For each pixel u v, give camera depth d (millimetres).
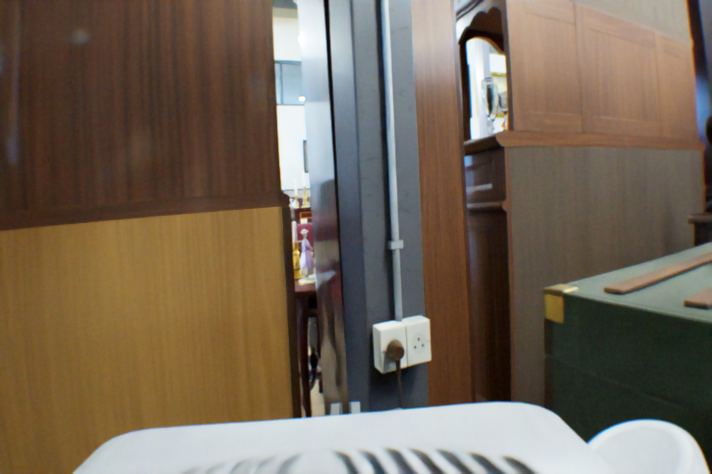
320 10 954
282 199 858
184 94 779
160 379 766
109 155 727
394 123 791
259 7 834
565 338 622
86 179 711
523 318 1140
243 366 830
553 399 650
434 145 1049
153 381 761
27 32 660
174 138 773
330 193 984
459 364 1088
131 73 740
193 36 783
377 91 776
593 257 1262
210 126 800
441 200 1059
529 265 1146
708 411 396
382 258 784
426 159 1040
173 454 51
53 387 688
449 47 1065
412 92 806
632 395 505
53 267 689
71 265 702
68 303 700
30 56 665
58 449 689
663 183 1440
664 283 595
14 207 660
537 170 1155
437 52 1051
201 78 791
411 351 766
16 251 662
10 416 653
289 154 6162
